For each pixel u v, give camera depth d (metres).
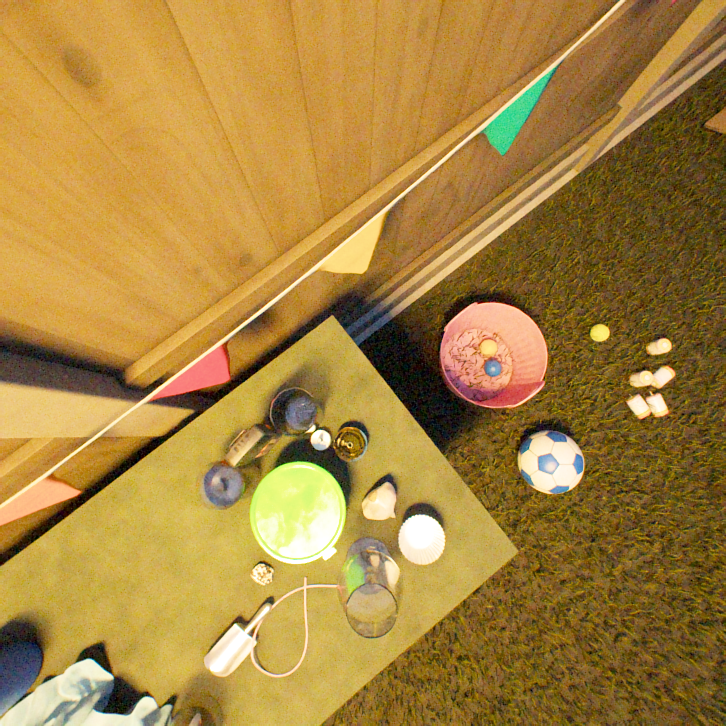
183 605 0.802
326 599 0.803
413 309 1.825
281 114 0.502
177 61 0.369
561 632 1.592
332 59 0.483
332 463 0.842
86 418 0.688
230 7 0.361
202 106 0.423
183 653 0.788
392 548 0.817
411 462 0.842
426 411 1.755
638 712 1.573
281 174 0.595
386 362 1.788
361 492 0.833
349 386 0.867
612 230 1.869
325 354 0.878
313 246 0.791
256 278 0.781
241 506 0.830
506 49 0.720
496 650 1.610
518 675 1.597
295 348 0.880
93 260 0.493
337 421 0.855
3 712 0.747
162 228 0.528
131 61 0.344
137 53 0.343
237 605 0.802
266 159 0.549
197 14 0.348
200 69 0.387
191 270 0.642
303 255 0.793
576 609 1.592
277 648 0.789
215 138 0.467
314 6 0.412
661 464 1.687
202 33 0.362
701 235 1.855
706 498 1.697
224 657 0.785
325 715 0.771
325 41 0.455
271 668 0.784
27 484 0.883
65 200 0.406
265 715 0.772
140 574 0.811
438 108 0.732
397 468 0.840
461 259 1.860
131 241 0.510
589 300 1.782
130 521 0.826
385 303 1.673
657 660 1.607
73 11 0.301
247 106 0.459
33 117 0.333
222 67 0.400
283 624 0.796
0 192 0.362
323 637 0.792
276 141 0.534
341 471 0.840
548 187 1.895
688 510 1.689
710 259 1.856
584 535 1.676
